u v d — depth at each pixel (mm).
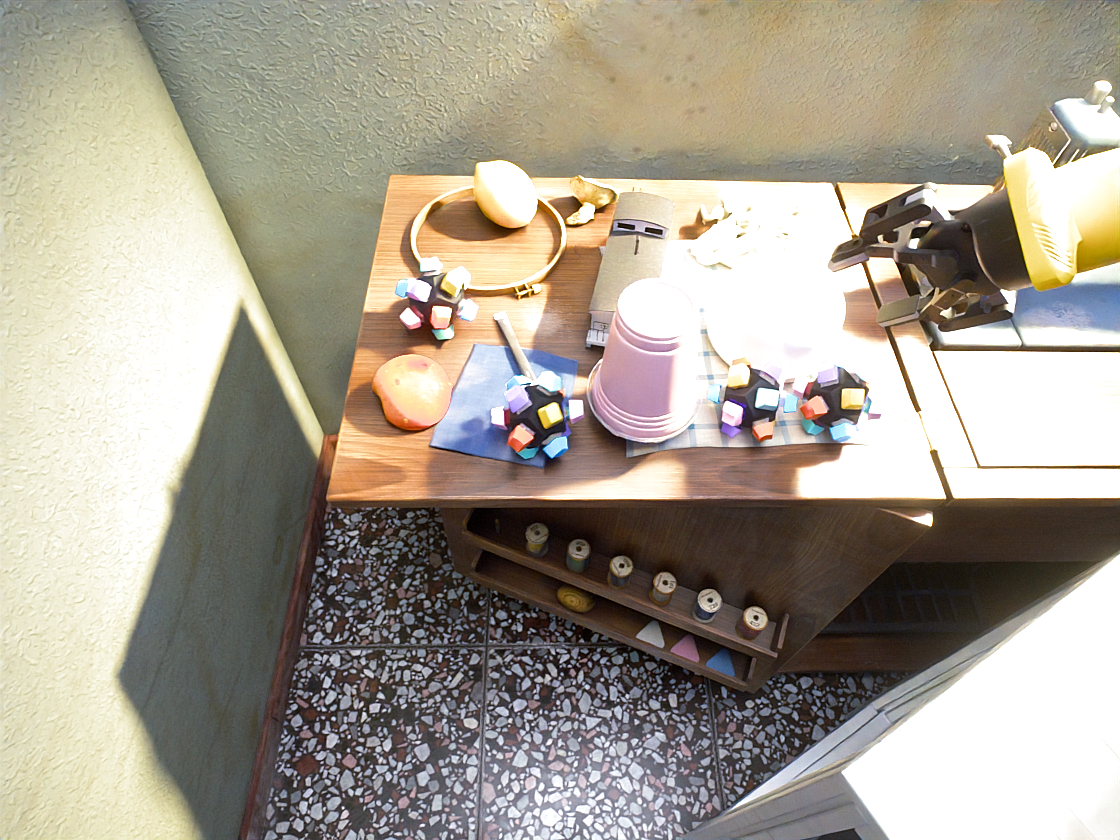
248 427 1079
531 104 863
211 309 955
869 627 1190
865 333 752
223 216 990
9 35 590
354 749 1187
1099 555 817
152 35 785
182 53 802
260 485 1127
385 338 722
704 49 811
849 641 1247
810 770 1061
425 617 1320
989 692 575
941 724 559
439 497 621
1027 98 870
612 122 885
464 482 630
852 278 799
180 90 839
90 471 699
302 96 848
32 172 617
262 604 1138
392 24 781
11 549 595
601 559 975
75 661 678
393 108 863
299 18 773
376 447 648
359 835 1117
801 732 1231
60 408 655
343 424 661
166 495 842
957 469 658
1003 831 518
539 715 1230
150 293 805
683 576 932
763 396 612
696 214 851
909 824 518
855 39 805
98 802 715
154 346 814
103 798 723
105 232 721
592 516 897
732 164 940
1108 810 529
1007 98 870
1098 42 814
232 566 1025
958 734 555
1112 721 565
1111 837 519
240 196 965
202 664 935
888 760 542
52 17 642
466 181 870
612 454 653
